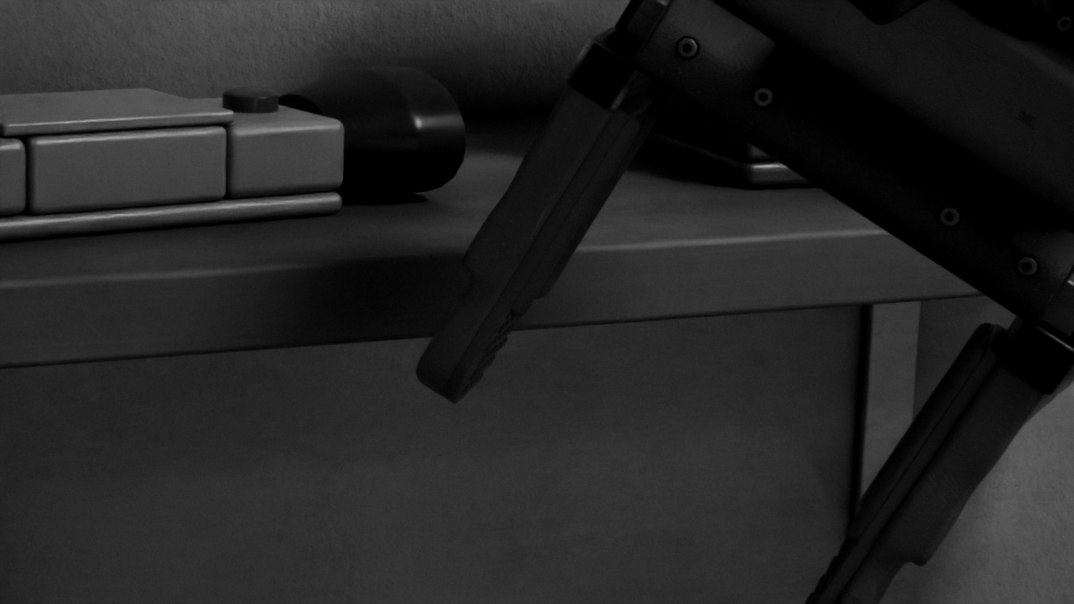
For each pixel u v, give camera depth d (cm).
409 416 89.7
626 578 94.7
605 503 93.8
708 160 78.7
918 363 98.6
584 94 57.7
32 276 61.9
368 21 86.4
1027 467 101.8
